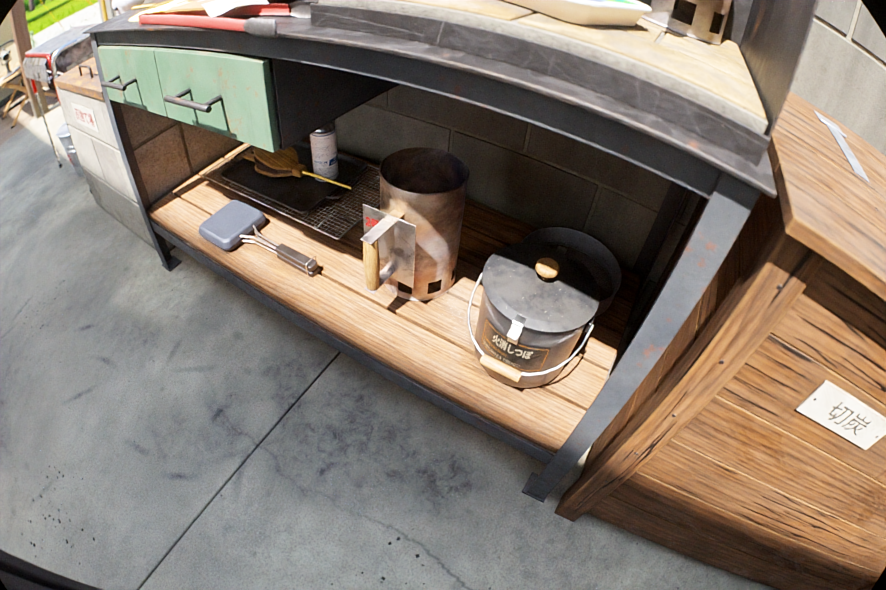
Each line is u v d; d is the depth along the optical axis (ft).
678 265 1.334
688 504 2.077
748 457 1.623
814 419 1.283
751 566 2.156
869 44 1.397
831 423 1.237
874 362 1.006
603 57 1.126
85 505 2.473
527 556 2.687
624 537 2.768
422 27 1.325
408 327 2.996
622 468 2.128
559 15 1.239
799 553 1.808
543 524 2.844
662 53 1.181
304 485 2.918
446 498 2.948
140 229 4.208
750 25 1.600
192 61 1.874
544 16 1.278
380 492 2.942
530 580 2.572
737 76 1.220
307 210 3.561
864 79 1.569
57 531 2.253
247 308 3.902
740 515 1.897
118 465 2.762
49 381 3.107
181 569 2.354
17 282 3.840
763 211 1.339
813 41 1.676
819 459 1.377
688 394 1.580
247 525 2.664
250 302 3.950
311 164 4.086
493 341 2.506
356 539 2.702
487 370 2.735
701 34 1.520
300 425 3.222
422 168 2.950
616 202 3.325
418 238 2.731
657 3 1.510
